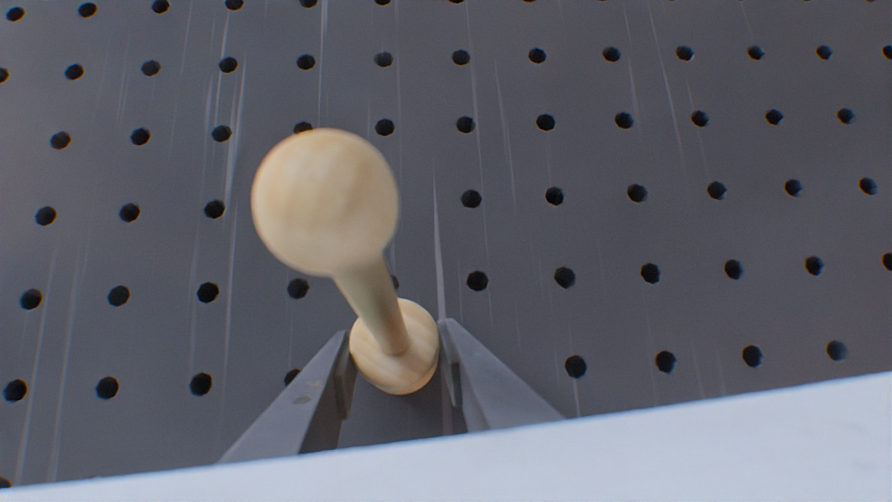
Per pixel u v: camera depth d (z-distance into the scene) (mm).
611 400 144
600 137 169
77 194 159
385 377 119
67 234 155
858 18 186
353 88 172
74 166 161
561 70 176
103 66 172
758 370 147
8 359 143
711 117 172
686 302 153
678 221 160
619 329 150
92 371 143
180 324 147
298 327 148
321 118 168
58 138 167
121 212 158
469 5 183
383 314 79
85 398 141
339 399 107
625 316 151
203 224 157
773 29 184
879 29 185
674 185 164
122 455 137
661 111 172
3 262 152
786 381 147
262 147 165
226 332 147
